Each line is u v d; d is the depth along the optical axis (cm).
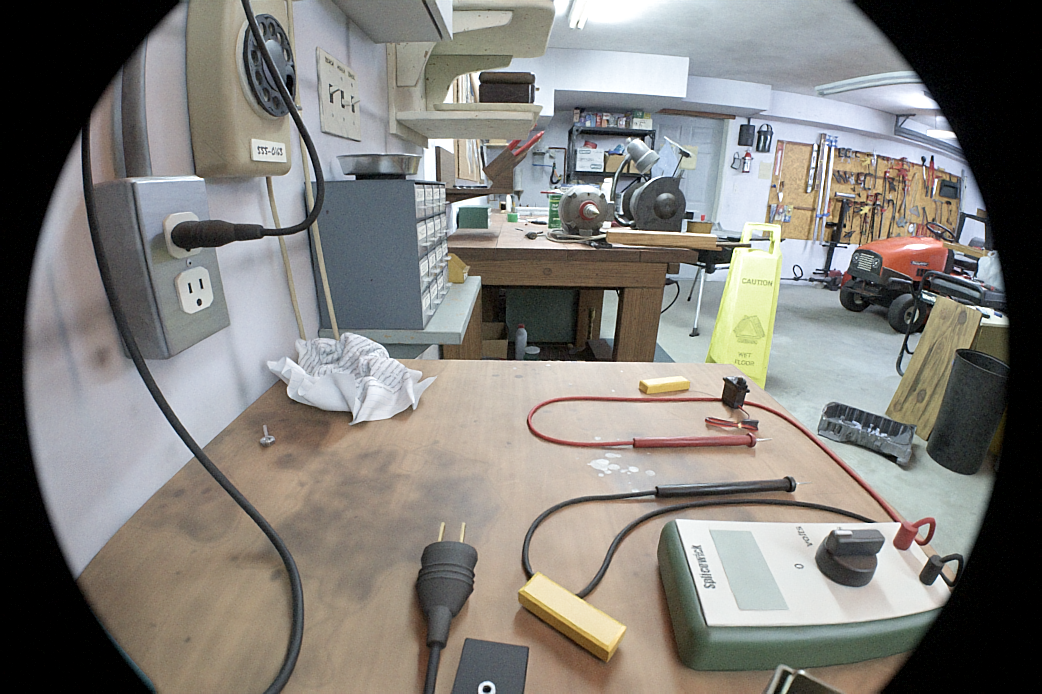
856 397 240.9
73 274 21.7
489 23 82.6
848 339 344.9
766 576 19.6
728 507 29.2
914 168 496.0
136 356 21.9
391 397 42.0
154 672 16.3
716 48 328.9
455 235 174.1
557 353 243.3
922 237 367.2
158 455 29.6
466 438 37.1
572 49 360.4
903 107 397.1
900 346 332.0
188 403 33.1
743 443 35.9
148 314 25.1
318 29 52.0
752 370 239.4
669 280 156.1
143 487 27.9
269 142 36.2
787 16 241.5
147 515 26.4
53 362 20.4
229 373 38.8
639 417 41.1
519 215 305.8
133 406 27.2
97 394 24.0
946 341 187.6
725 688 17.6
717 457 35.0
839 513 28.1
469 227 203.8
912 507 148.8
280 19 34.5
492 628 20.8
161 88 27.1
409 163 57.0
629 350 154.9
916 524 20.0
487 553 25.4
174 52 27.5
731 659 17.4
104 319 24.6
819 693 10.5
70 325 21.8
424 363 52.7
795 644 16.9
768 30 273.0
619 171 167.0
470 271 143.5
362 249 54.3
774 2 224.3
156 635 18.3
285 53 36.5
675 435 38.1
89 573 20.8
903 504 151.0
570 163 491.2
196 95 29.7
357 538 26.1
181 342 27.2
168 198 25.1
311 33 50.3
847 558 18.9
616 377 49.8
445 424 39.3
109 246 23.4
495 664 18.3
